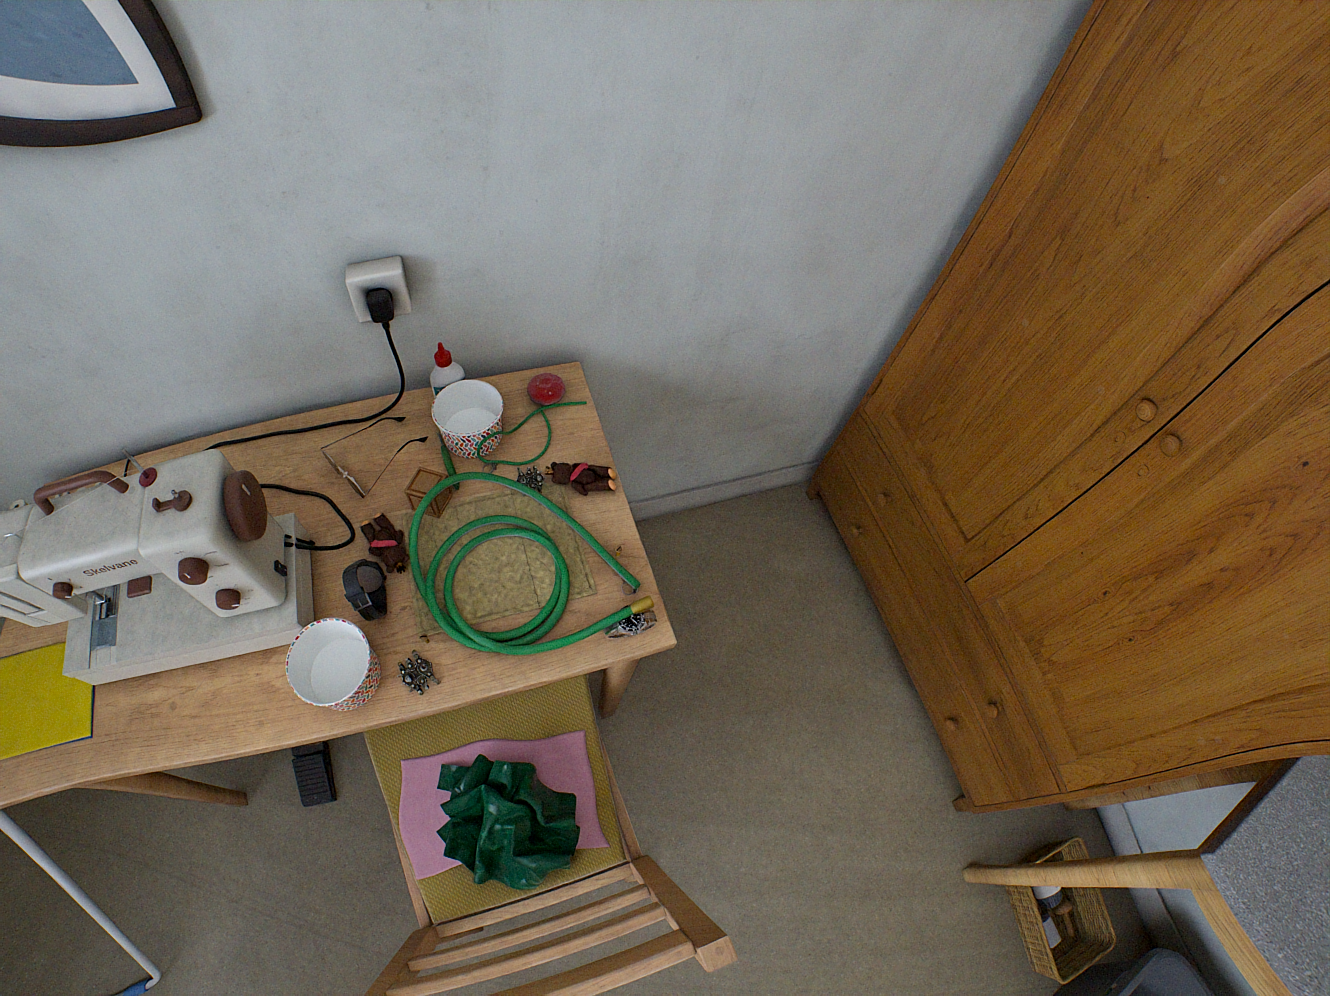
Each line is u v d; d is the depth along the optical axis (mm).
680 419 1392
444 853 811
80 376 660
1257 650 648
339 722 686
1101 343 843
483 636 755
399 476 888
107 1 371
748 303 1118
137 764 586
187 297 666
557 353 1063
